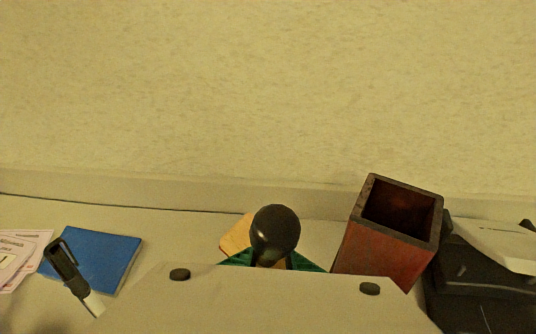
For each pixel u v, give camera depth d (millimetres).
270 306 75
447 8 244
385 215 321
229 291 81
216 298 77
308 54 285
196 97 323
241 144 360
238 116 335
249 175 392
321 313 73
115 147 378
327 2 254
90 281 323
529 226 307
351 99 312
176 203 419
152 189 403
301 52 284
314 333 64
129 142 371
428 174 369
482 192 382
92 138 371
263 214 140
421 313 73
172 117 342
